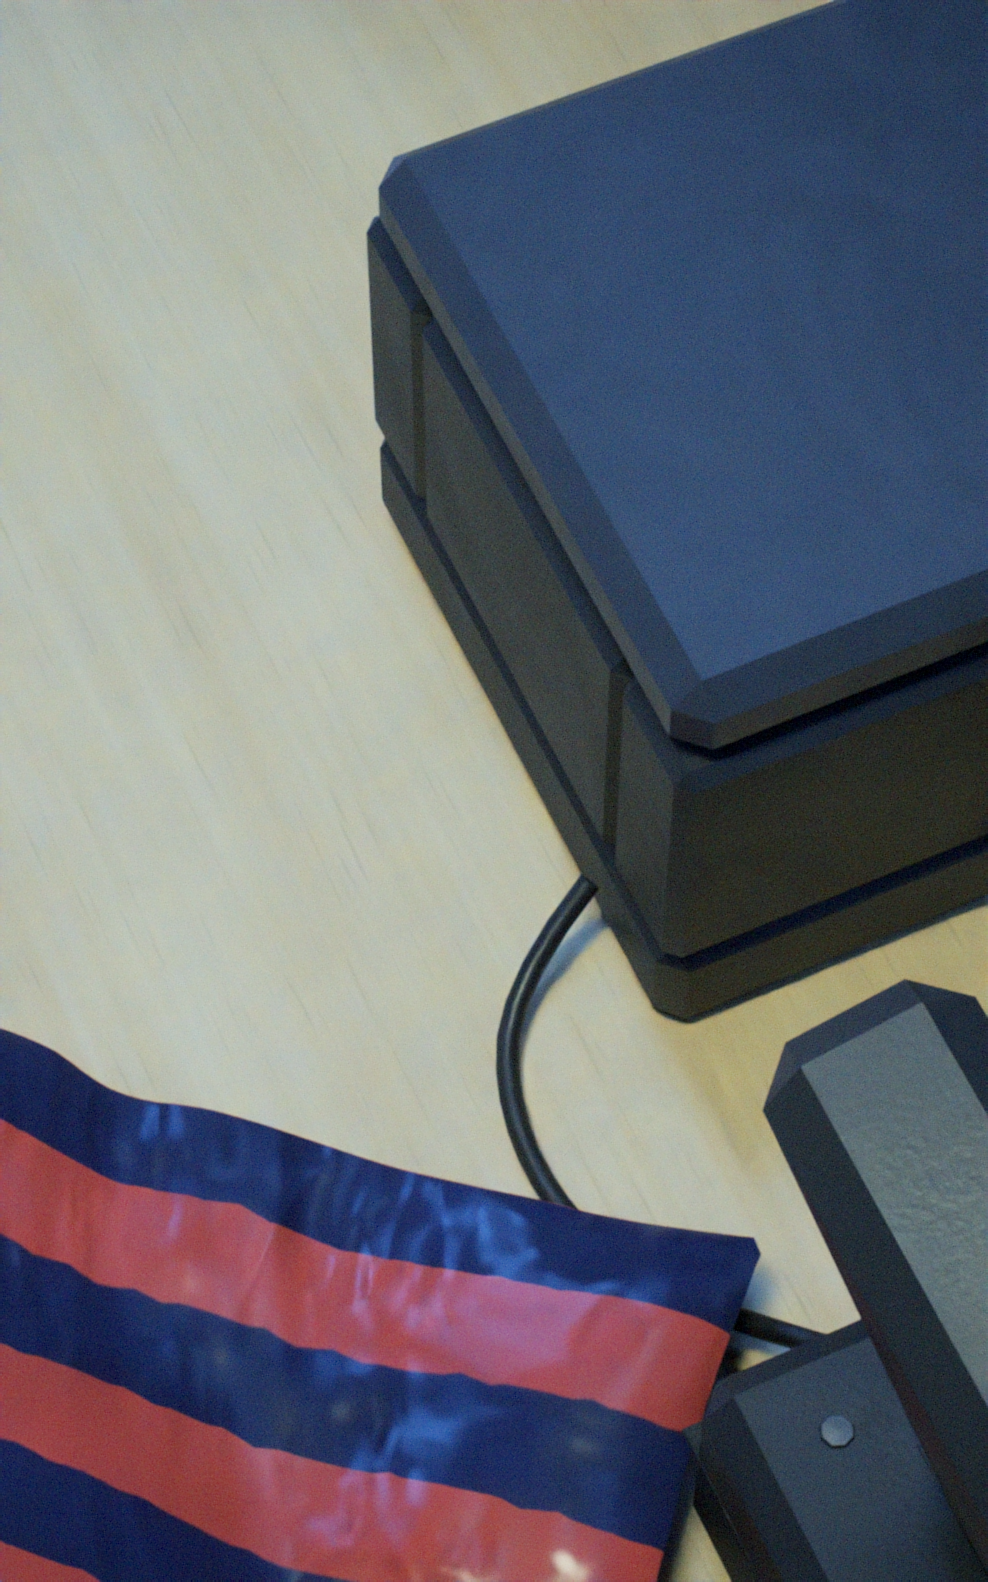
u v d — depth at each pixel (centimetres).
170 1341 78.1
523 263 77.3
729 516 74.2
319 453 89.9
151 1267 79.0
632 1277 77.3
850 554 73.8
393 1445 76.7
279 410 90.6
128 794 85.4
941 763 77.5
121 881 84.3
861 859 79.4
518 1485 75.2
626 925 81.7
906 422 75.3
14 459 89.9
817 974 83.1
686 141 78.8
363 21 96.4
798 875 78.8
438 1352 77.5
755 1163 80.9
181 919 83.9
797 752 74.5
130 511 89.2
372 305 82.7
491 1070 82.0
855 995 82.8
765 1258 79.8
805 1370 72.7
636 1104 81.6
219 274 92.6
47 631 87.6
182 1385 77.5
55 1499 74.7
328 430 90.3
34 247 93.0
